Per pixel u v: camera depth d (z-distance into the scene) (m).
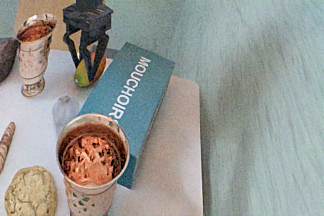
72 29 0.399
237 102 0.460
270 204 0.327
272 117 0.348
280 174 0.316
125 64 0.447
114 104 0.395
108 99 0.394
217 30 0.652
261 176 0.355
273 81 0.357
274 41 0.368
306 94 0.287
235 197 0.416
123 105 0.402
